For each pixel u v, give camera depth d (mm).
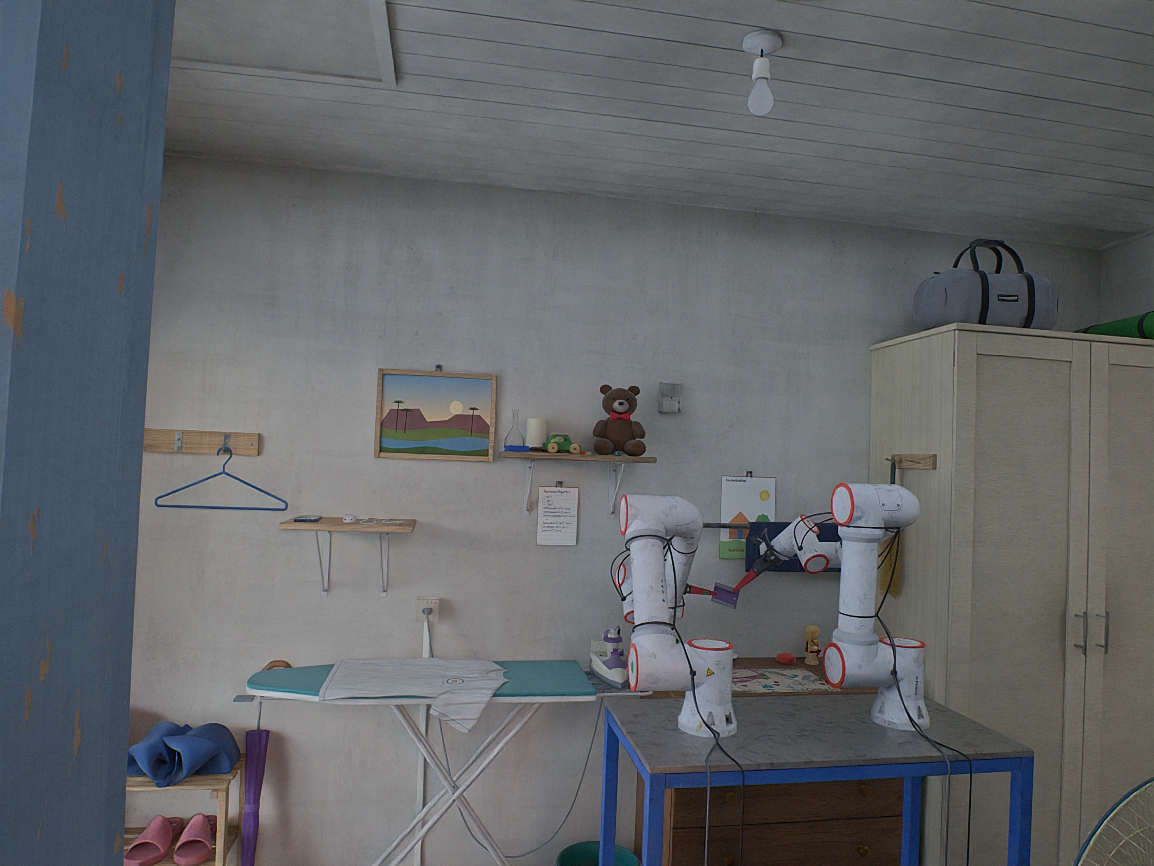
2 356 416
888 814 2358
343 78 1903
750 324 2778
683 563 2210
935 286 2577
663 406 2686
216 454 2444
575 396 2656
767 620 2753
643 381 2701
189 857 2143
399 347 2557
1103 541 2434
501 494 2601
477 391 2587
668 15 1609
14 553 428
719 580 2726
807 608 2782
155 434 2395
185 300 2442
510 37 1717
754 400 2771
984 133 2091
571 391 2654
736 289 2773
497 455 2602
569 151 2345
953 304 2546
